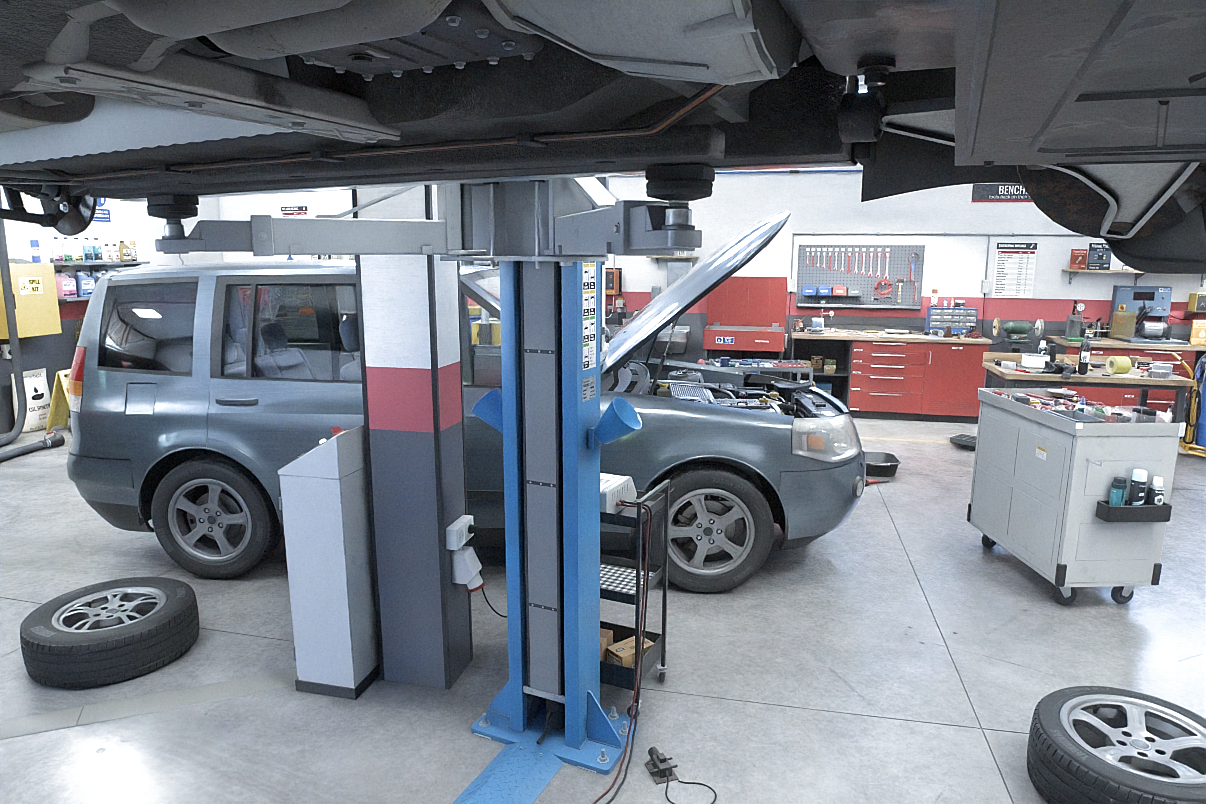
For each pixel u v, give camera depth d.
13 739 2.618
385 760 2.560
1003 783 2.436
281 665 3.156
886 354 7.885
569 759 2.547
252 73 0.851
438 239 2.200
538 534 2.525
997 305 8.168
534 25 0.697
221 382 3.813
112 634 2.966
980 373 7.710
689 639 3.402
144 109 1.181
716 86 0.961
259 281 3.842
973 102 0.564
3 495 5.363
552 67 0.943
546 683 2.618
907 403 7.927
